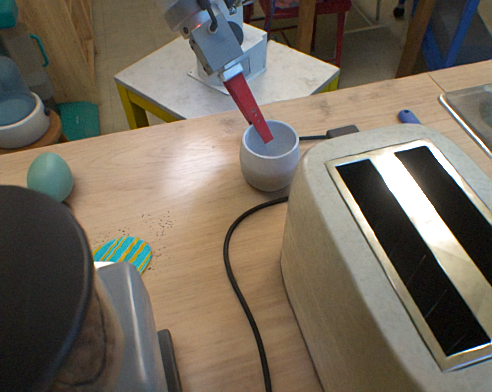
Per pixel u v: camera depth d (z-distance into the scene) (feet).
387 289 0.914
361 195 1.270
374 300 0.900
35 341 0.488
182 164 2.046
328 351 1.175
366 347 0.909
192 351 1.461
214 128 2.208
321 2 6.168
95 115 6.776
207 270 1.665
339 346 1.070
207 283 1.628
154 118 6.893
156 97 2.763
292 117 2.246
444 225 1.014
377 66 7.645
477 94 2.311
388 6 9.065
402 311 0.881
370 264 0.955
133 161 2.069
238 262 1.684
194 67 2.944
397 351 0.830
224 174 1.995
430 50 6.667
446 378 0.794
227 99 2.726
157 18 9.037
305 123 2.212
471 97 2.296
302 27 5.929
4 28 5.042
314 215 1.082
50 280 0.538
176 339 1.490
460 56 6.271
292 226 1.281
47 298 0.522
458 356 0.816
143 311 0.928
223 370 1.417
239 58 2.646
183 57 3.059
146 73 2.943
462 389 0.781
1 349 0.482
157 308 1.568
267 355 1.444
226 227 1.796
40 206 0.620
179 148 2.119
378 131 1.242
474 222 1.068
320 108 2.287
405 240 1.074
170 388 1.317
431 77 2.439
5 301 0.518
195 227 1.801
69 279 0.540
